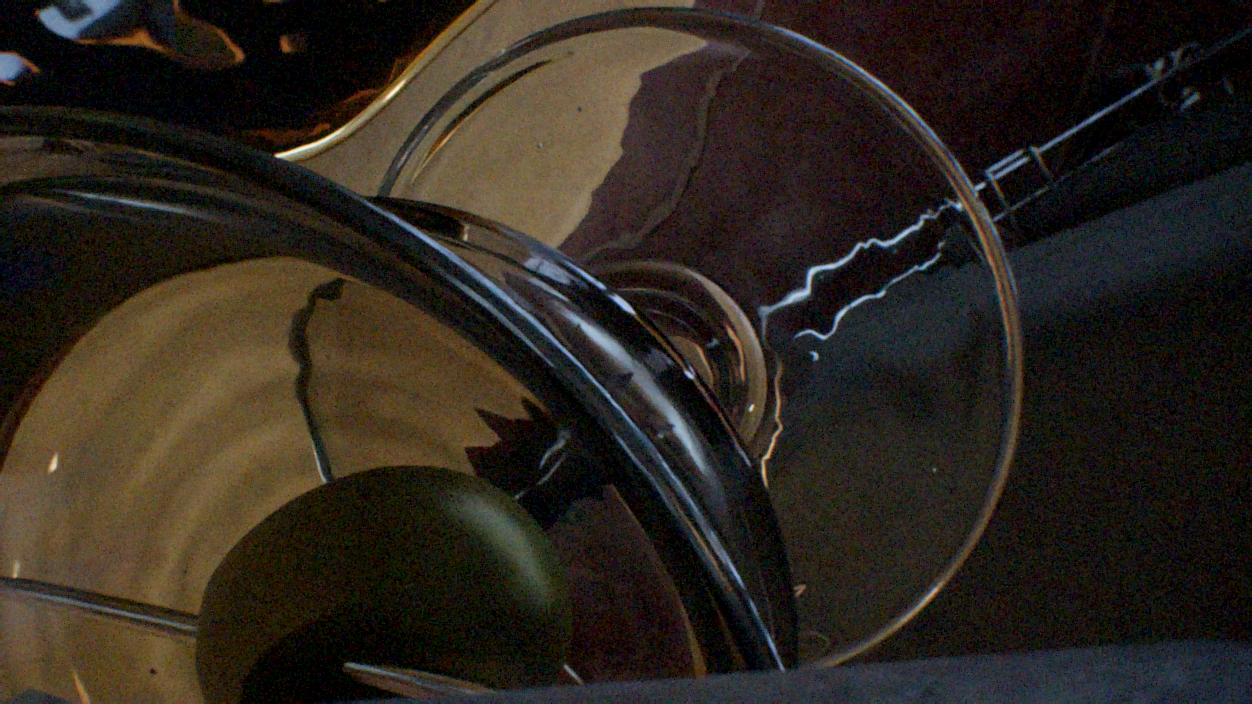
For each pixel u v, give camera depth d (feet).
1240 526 2.827
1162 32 5.306
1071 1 5.235
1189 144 4.141
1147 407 2.894
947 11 5.122
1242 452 2.759
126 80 1.306
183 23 1.356
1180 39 5.320
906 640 3.785
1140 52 5.278
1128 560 3.084
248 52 1.340
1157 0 5.313
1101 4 5.261
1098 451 3.035
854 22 5.039
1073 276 3.154
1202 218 2.960
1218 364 2.729
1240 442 2.754
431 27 1.301
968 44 5.129
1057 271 3.265
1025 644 3.437
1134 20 5.284
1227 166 3.938
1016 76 5.160
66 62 1.309
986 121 5.118
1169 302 2.793
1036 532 3.264
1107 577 3.150
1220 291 2.694
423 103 1.502
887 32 5.063
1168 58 4.935
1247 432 2.734
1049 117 5.174
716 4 4.932
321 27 1.351
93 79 1.296
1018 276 3.438
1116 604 3.160
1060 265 3.297
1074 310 3.015
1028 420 3.156
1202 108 4.520
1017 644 3.459
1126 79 5.026
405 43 1.304
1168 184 4.106
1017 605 3.405
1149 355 2.845
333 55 1.330
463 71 1.515
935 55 5.097
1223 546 2.877
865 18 5.050
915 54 5.080
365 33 1.331
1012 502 3.287
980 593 3.489
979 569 3.459
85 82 1.292
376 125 1.490
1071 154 5.181
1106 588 3.165
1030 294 3.237
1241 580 2.875
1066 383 3.035
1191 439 2.840
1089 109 5.212
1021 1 5.190
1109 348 2.921
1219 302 2.694
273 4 1.376
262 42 1.348
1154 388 2.864
